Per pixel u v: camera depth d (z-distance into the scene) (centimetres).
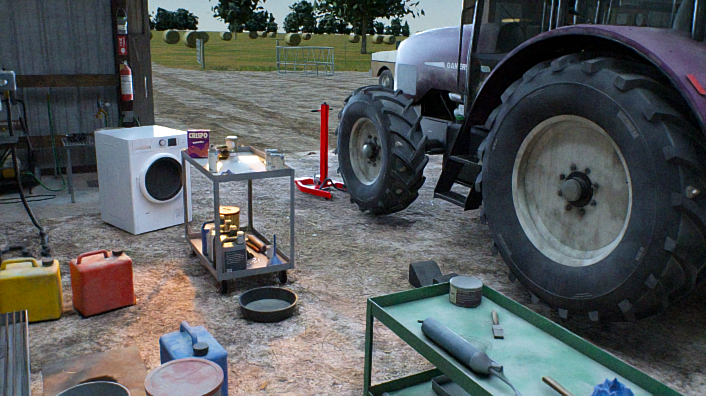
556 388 161.0
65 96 725.9
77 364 325.7
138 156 516.5
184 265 466.8
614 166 344.6
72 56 721.9
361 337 363.1
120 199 534.5
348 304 406.9
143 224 532.6
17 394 255.5
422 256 498.7
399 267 473.8
